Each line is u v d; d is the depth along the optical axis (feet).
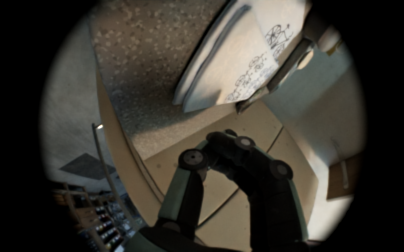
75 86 1.664
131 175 0.629
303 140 1.472
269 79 0.979
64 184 3.037
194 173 0.278
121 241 5.454
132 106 0.262
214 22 0.183
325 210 1.230
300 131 1.475
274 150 1.146
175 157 0.797
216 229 0.595
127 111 0.262
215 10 0.166
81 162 3.474
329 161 1.137
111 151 0.656
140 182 0.628
